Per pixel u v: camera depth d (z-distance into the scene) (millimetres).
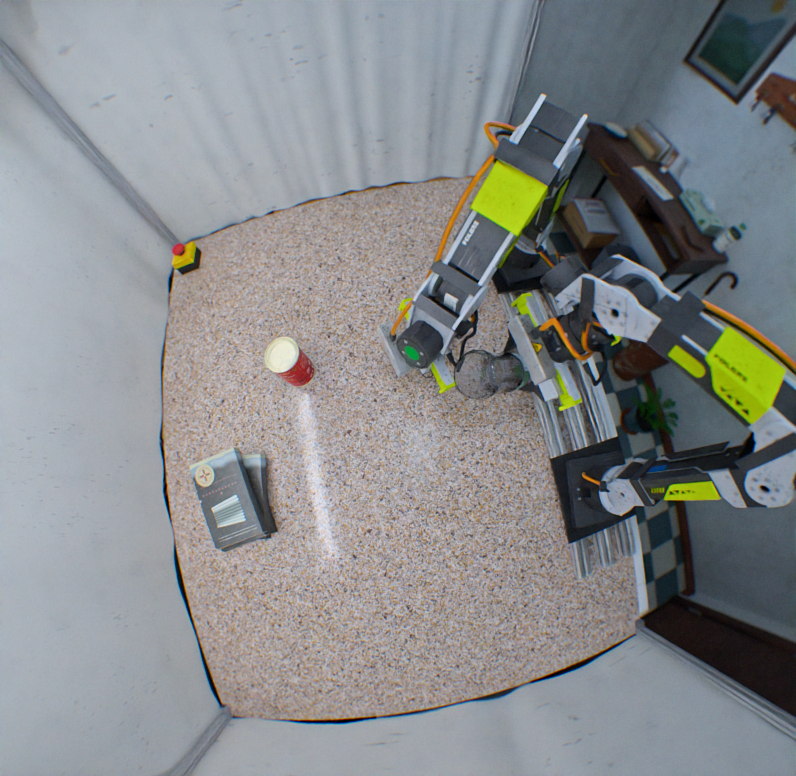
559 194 372
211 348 675
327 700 475
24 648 167
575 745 283
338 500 591
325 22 332
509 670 493
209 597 531
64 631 233
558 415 629
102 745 188
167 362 668
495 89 526
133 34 224
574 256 316
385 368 657
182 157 512
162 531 531
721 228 800
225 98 420
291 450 615
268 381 652
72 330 384
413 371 655
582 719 336
